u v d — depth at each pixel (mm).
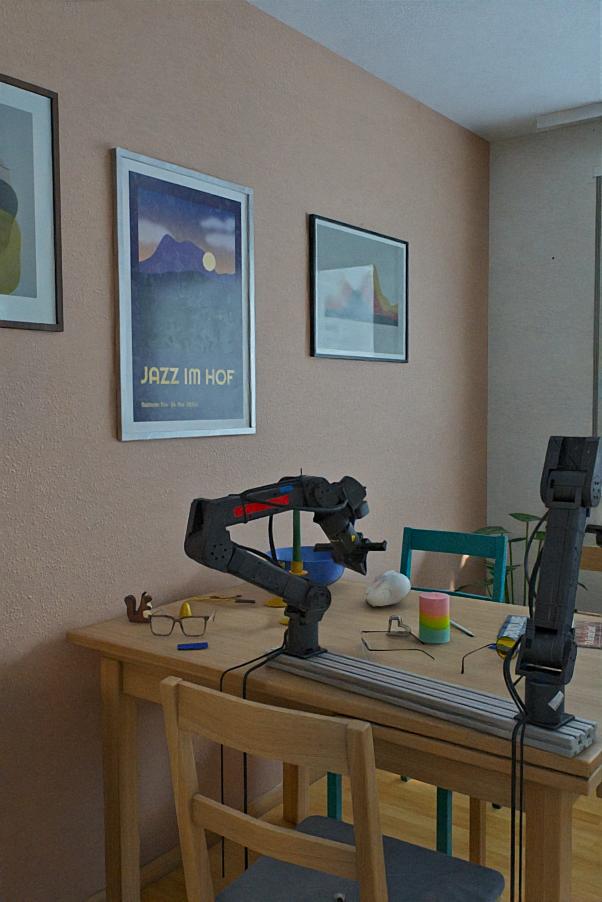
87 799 2075
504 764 1329
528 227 3720
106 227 2064
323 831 1637
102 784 2112
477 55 2847
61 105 1947
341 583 2473
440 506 3536
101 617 2092
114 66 2068
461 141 3580
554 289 3666
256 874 1490
